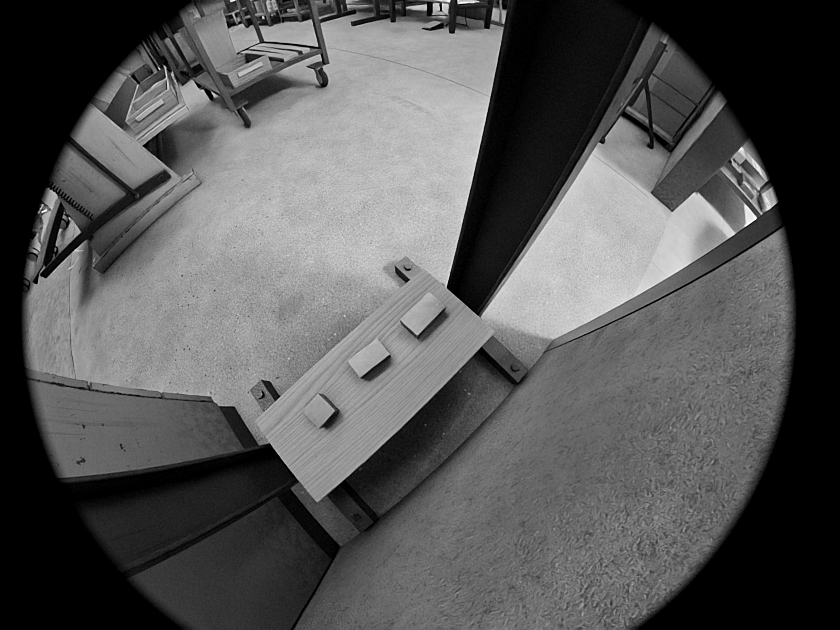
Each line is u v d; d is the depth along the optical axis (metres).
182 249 0.715
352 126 0.882
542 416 0.307
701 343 0.134
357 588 0.232
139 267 0.706
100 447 0.179
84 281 0.715
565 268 0.641
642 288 0.616
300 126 0.909
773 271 0.085
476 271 0.407
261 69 0.786
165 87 0.628
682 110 0.694
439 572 0.175
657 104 0.782
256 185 0.790
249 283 0.654
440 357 0.396
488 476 0.286
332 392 0.382
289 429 0.364
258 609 0.190
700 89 0.538
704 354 0.125
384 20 1.619
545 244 0.667
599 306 0.602
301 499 0.475
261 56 0.768
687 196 0.630
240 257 0.686
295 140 0.872
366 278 0.645
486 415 0.528
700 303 0.161
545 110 0.149
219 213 0.757
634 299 0.310
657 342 0.194
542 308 0.605
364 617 0.165
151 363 0.583
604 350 0.294
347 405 0.375
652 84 0.722
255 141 0.897
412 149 0.813
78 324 0.641
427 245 0.672
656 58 0.497
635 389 0.179
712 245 0.674
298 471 0.342
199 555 0.197
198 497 0.206
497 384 0.549
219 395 0.553
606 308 0.599
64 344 0.613
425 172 0.769
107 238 0.661
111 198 0.583
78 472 0.131
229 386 0.561
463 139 0.831
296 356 0.583
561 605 0.077
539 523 0.149
